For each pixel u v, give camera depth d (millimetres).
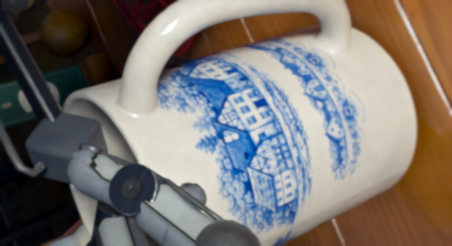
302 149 330
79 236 628
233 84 332
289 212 335
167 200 164
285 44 378
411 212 424
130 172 169
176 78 332
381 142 366
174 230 157
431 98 378
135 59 283
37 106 228
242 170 308
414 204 419
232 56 362
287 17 472
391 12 384
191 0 281
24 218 5779
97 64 810
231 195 304
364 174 367
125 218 183
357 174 362
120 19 746
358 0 404
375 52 383
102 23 799
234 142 309
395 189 430
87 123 221
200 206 165
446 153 381
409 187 418
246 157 310
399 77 379
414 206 419
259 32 510
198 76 335
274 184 320
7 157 5534
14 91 772
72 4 873
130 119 297
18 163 212
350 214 482
